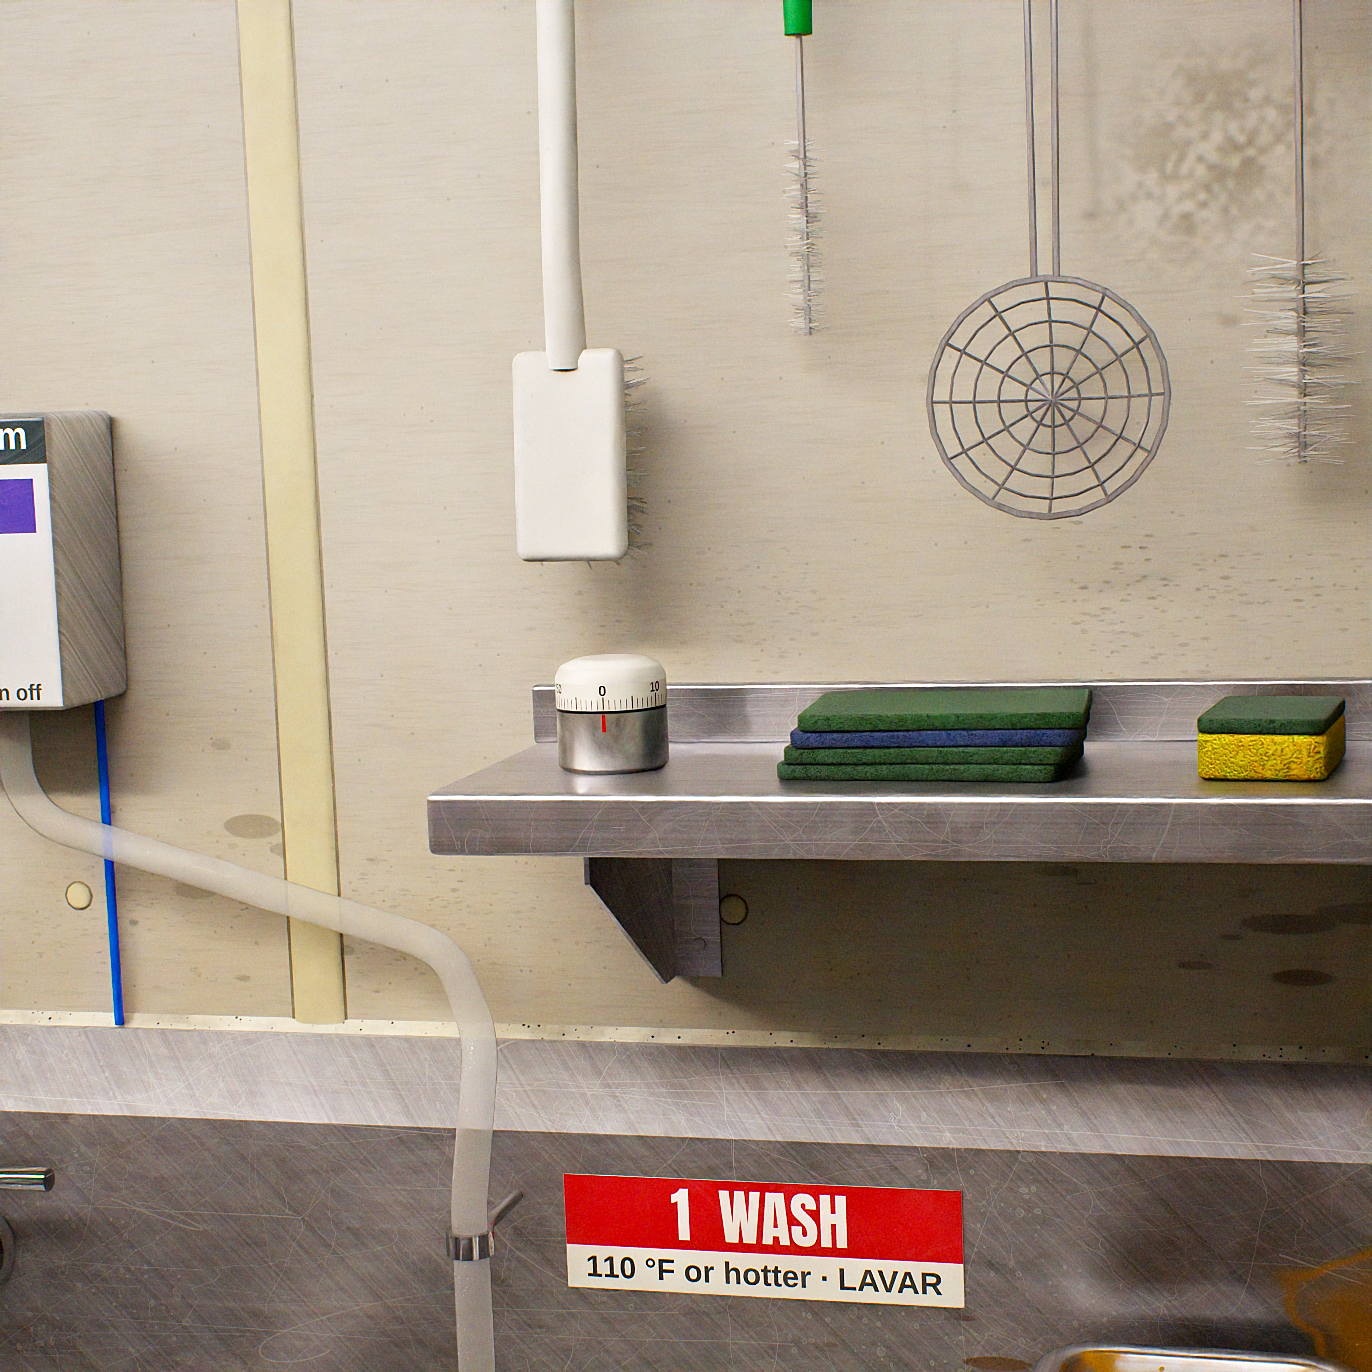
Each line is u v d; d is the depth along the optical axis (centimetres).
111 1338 163.1
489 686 156.7
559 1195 154.1
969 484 141.6
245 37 155.5
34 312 161.5
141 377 160.1
